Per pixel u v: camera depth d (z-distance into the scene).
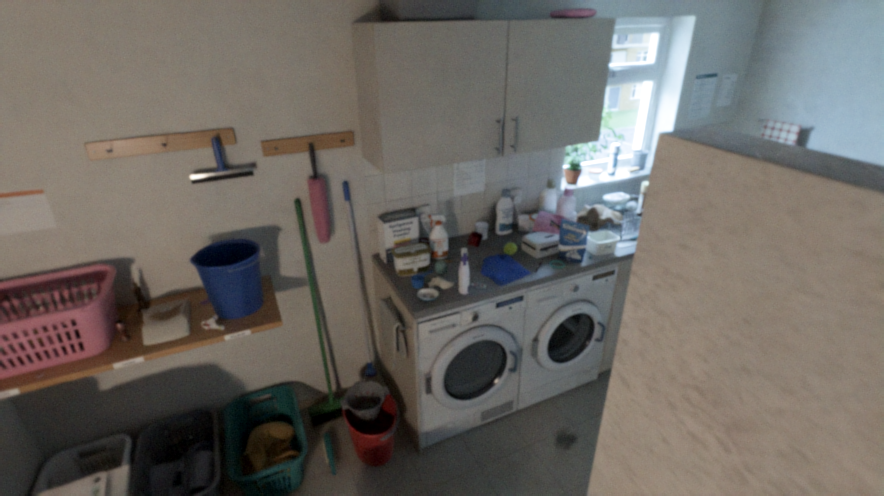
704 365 0.253
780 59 2.956
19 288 1.797
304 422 2.590
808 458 0.206
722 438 0.249
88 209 1.845
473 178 2.556
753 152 0.215
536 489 2.192
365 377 2.614
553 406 2.662
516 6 2.273
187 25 1.745
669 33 2.952
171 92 1.808
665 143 0.253
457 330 2.170
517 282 2.182
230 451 2.140
